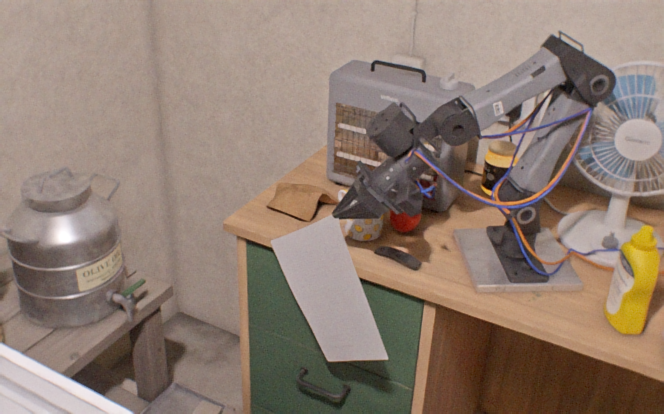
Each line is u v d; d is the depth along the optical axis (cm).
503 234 142.4
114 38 204.0
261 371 174.0
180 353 249.3
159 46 218.7
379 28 181.0
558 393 200.5
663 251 148.8
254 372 175.5
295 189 159.7
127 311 165.0
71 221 155.5
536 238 150.7
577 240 149.9
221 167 227.5
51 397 36.8
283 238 148.2
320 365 163.0
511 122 169.1
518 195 134.8
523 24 163.4
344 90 157.8
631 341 125.9
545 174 133.5
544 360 198.1
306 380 167.5
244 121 215.0
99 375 200.9
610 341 125.7
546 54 124.4
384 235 152.9
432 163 124.8
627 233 149.7
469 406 204.5
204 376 240.1
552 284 136.9
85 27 193.7
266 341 168.5
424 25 175.0
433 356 149.5
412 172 127.1
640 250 121.7
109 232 160.9
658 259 121.7
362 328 139.2
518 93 123.7
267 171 218.9
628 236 149.1
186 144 230.6
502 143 166.0
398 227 152.2
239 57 205.9
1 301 171.5
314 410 170.6
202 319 264.3
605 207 166.1
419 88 151.0
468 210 163.0
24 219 155.6
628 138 134.3
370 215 130.4
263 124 212.0
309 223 156.1
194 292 260.0
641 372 122.2
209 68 212.9
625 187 139.8
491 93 124.7
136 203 231.5
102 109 207.2
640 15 151.0
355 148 161.8
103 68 203.4
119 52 207.2
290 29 193.8
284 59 198.8
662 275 143.4
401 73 158.5
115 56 206.2
